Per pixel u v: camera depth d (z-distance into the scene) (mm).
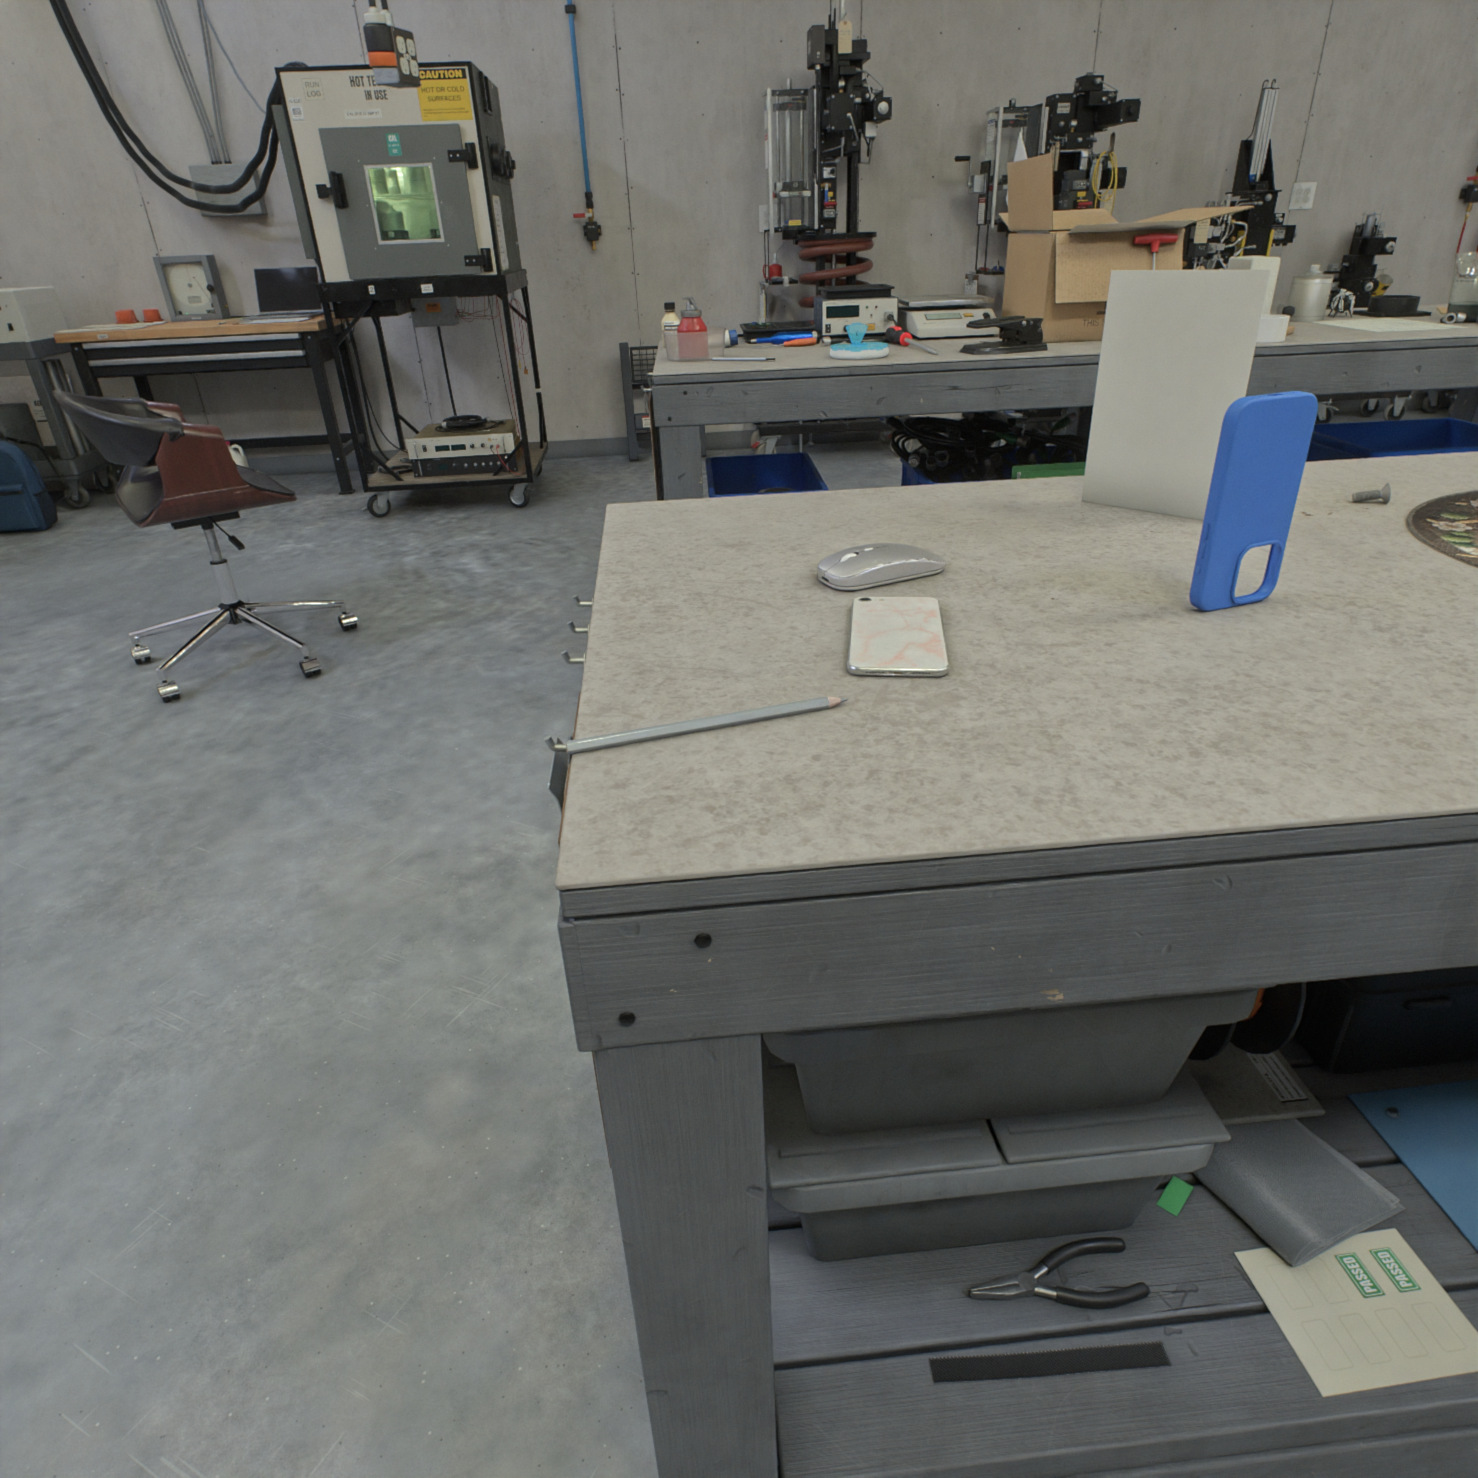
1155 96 4999
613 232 5069
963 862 458
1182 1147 800
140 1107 1450
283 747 2479
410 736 2507
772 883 454
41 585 3791
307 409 5341
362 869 1981
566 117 4812
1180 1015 725
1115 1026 724
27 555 4184
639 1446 1019
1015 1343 819
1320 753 519
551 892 1887
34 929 1845
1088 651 652
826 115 4481
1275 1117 999
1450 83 5094
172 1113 1437
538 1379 1083
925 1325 835
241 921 1843
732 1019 495
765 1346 638
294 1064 1515
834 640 687
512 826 2104
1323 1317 827
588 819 488
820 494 1062
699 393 2057
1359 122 5142
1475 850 486
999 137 4689
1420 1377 782
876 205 5120
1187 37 4889
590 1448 1019
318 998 1646
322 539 4232
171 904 1899
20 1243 1257
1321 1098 1031
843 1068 754
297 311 4960
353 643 3110
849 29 4335
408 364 5279
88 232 4858
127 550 4194
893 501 1023
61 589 3735
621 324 5282
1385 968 520
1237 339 841
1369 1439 778
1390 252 5108
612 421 5518
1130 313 894
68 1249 1247
